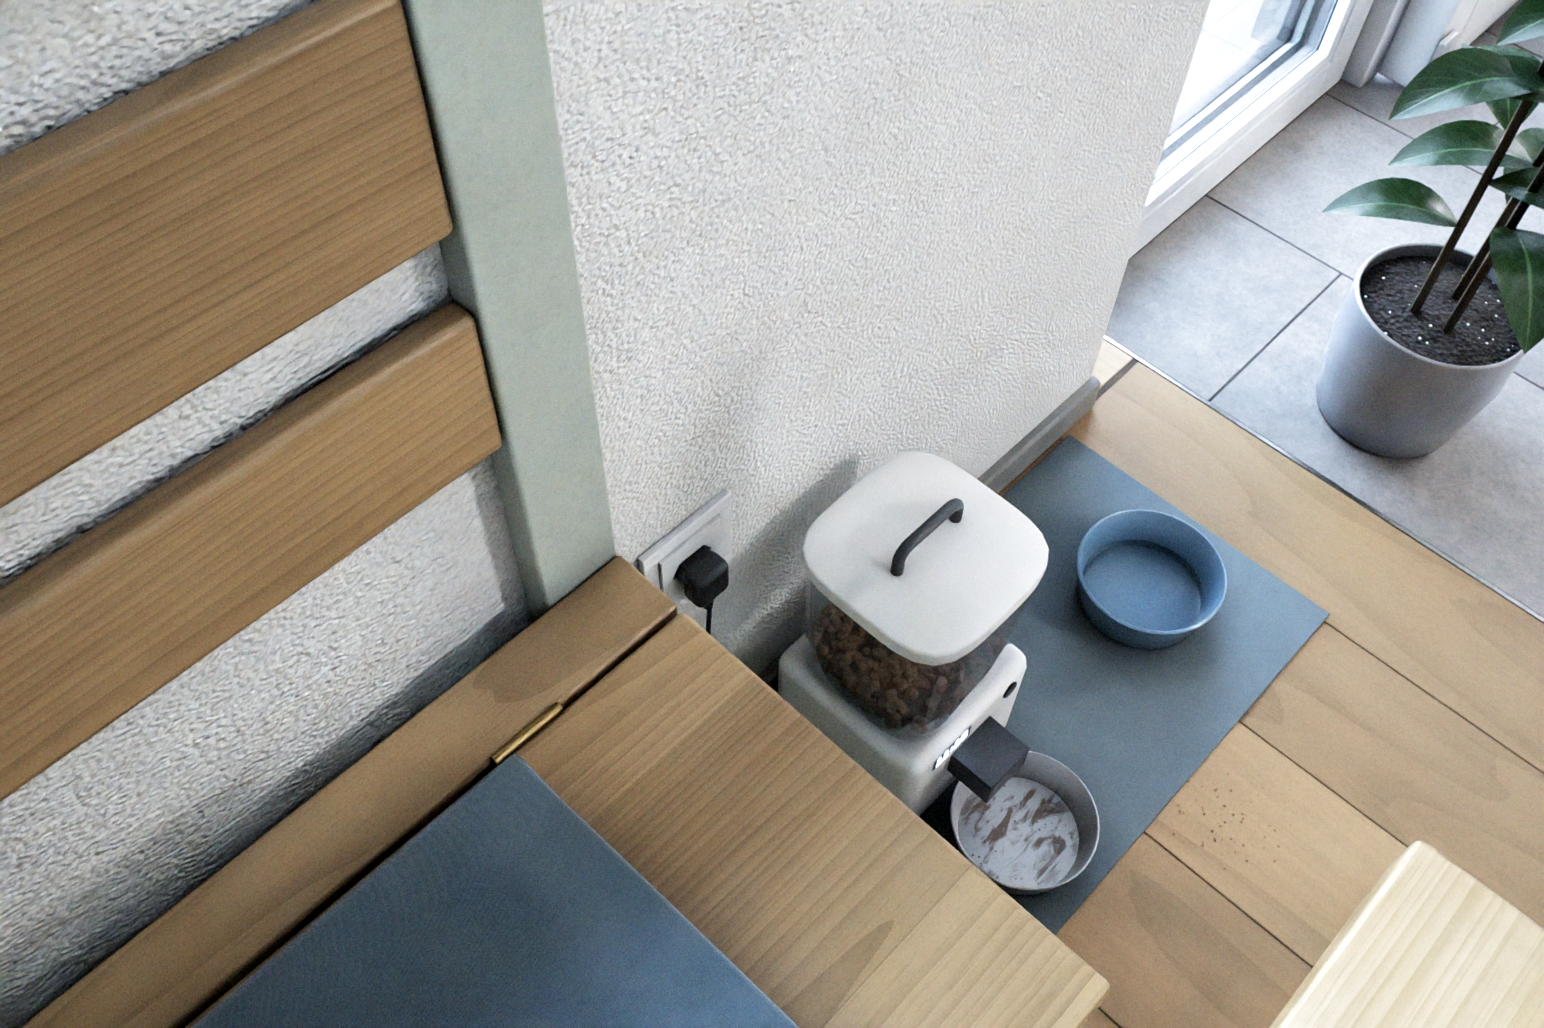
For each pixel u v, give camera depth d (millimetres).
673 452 911
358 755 842
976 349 1210
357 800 770
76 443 508
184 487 573
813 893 745
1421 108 1174
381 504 666
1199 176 1707
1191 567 1411
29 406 484
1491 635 1391
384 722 842
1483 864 1248
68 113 459
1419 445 1490
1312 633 1383
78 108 460
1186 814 1269
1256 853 1248
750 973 719
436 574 787
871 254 953
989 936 733
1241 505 1479
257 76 473
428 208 571
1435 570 1436
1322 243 1722
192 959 716
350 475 636
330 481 628
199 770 731
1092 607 1352
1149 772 1289
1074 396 1503
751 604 1174
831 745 797
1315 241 1724
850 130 835
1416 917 447
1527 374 1601
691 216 764
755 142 767
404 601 780
